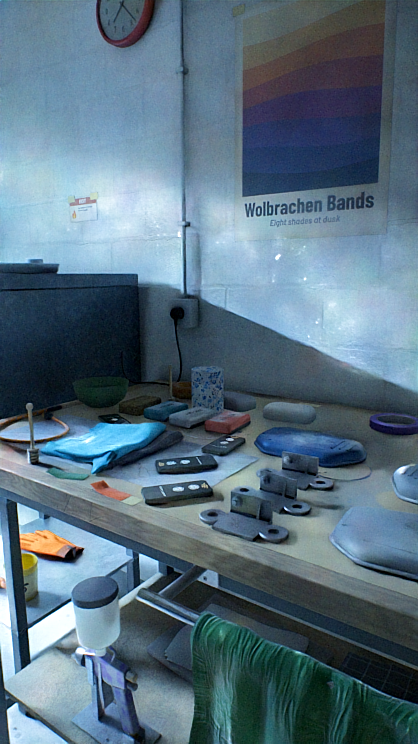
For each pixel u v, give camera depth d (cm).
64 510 79.8
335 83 119.6
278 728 52.1
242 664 54.2
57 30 169.1
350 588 54.0
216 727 58.0
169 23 143.5
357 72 116.4
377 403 125.7
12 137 190.8
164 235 156.1
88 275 143.7
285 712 51.6
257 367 144.0
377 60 113.5
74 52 166.2
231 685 55.5
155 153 153.3
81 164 172.0
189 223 149.2
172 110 147.4
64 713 114.7
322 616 61.9
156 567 180.7
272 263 136.4
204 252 148.5
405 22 109.2
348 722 47.9
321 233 127.2
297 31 122.9
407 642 50.3
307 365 135.0
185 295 152.1
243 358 146.3
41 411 123.5
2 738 120.1
